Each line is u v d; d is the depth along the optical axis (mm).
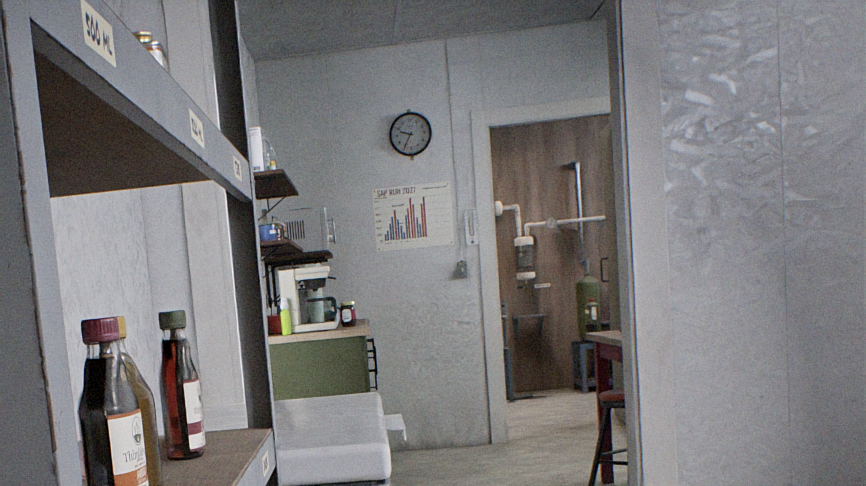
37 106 540
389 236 7963
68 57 640
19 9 523
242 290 1692
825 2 3088
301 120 7913
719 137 3166
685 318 3245
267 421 1716
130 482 1029
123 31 780
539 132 11137
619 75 3168
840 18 3090
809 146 3145
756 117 3148
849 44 3097
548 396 10863
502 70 7729
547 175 11187
